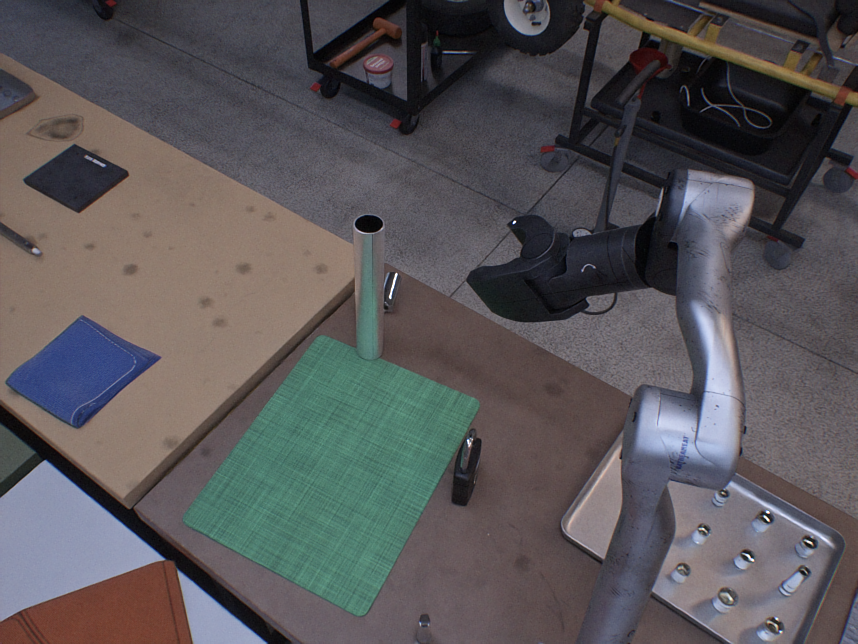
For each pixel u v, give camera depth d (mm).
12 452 1188
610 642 691
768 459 2076
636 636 923
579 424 1104
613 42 3314
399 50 3043
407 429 1097
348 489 1039
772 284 2462
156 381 1149
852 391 2211
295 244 1324
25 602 1047
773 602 945
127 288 1263
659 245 711
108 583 1058
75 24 3401
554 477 1052
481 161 2832
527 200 2703
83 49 3280
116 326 1214
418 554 985
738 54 2099
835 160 2647
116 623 1025
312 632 926
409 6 2475
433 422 1104
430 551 988
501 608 943
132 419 1109
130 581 1059
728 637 919
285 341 1196
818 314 2386
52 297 1251
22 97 1577
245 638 1018
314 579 963
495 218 2647
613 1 2249
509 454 1074
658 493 581
